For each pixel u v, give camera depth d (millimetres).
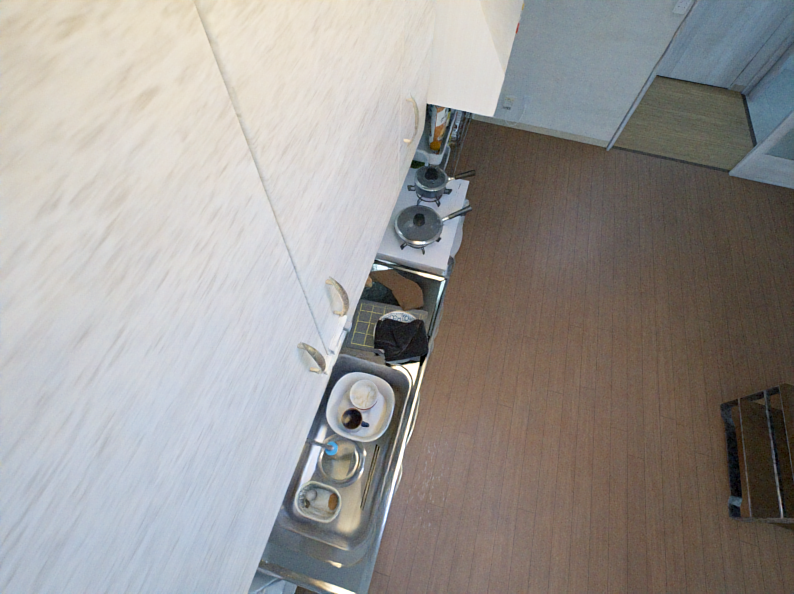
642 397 2329
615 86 2953
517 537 1965
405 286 1724
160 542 325
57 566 225
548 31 2771
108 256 205
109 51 177
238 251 327
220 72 258
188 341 291
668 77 3899
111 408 234
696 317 2601
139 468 274
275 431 537
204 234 278
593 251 2838
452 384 2333
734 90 3823
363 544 1265
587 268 2765
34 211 164
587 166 3260
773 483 1972
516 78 3106
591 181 3177
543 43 2844
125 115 193
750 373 2422
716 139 3472
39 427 191
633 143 3414
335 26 397
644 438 2216
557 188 3129
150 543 311
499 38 933
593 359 2436
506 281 2693
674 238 2918
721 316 2610
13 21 141
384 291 1716
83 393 212
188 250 265
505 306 2598
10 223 156
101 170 189
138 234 220
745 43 3495
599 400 2313
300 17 328
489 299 2620
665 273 2764
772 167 3096
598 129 3271
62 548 225
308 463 1540
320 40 373
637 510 2039
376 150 677
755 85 3712
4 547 190
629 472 2127
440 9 868
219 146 269
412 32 711
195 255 274
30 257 167
